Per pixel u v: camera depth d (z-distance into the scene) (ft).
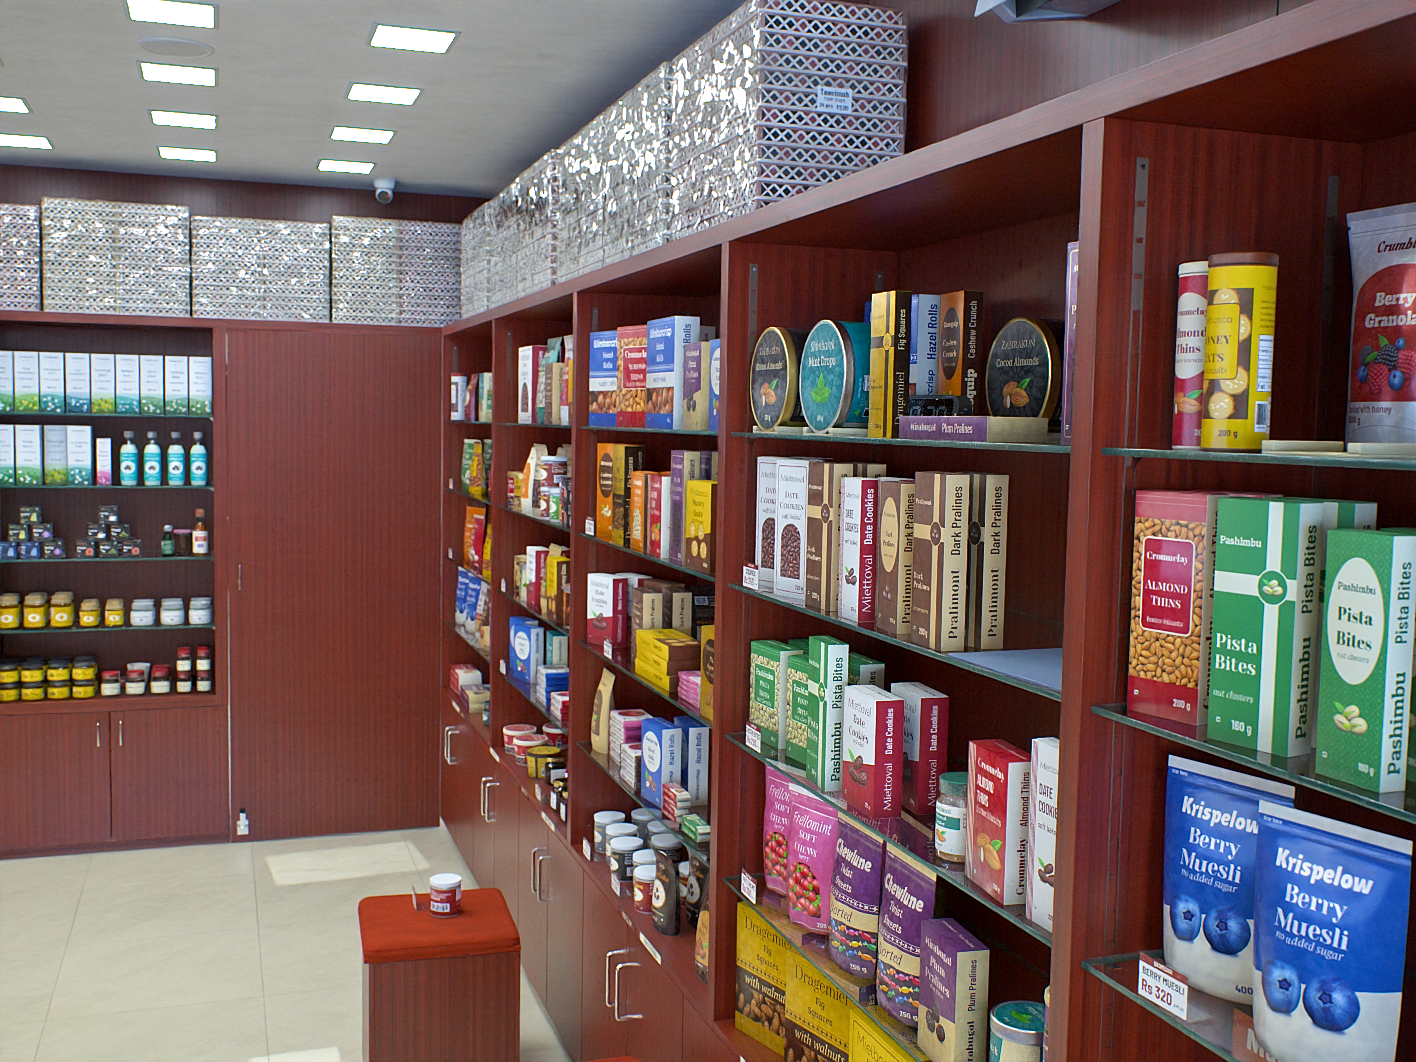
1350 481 5.509
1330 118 5.004
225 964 15.280
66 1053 13.102
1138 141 5.101
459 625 20.193
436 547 20.134
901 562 6.858
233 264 19.546
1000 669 5.902
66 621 18.761
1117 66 6.977
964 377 7.706
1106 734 5.258
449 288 19.974
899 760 7.134
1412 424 4.738
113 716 18.887
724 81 9.382
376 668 19.990
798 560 8.171
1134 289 5.140
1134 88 4.875
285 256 19.220
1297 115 4.966
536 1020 14.013
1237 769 5.471
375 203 20.619
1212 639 4.668
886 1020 7.249
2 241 18.084
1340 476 5.524
